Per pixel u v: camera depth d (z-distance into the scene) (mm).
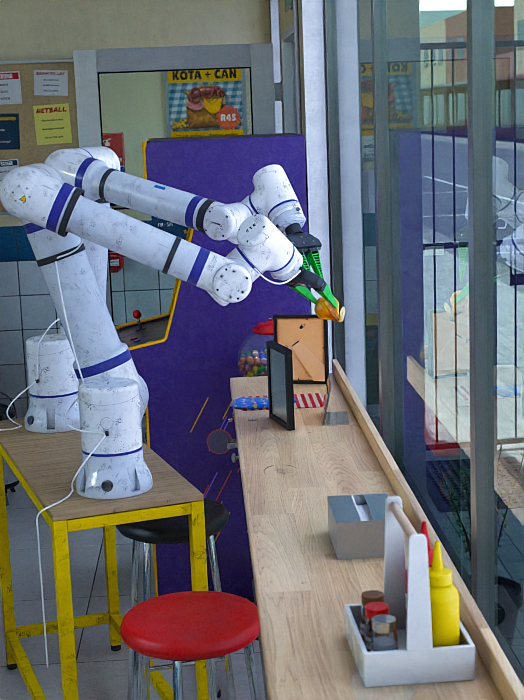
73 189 3249
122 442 3289
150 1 7210
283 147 4525
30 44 7219
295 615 2226
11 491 6371
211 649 2841
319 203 5206
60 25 7209
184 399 4668
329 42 5046
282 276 3483
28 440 3925
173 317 4613
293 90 6326
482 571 2605
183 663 3728
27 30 7205
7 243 7408
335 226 5175
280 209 3740
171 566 4779
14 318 7487
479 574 2606
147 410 4669
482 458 2563
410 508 2684
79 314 3411
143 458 3371
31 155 7314
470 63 2439
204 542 3325
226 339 4637
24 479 3550
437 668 1941
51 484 3443
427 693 1911
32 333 7508
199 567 3331
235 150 4518
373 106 3801
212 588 4802
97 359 3420
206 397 4670
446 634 1955
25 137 7294
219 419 4687
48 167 3418
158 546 4762
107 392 3258
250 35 7270
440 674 1944
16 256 7425
